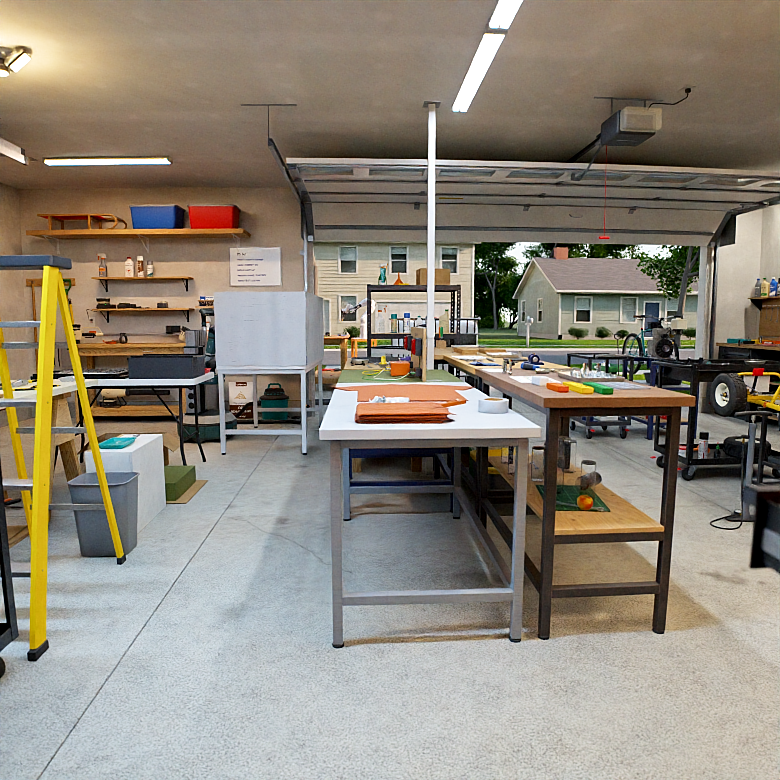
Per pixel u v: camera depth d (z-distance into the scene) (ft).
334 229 22.023
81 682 6.031
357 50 10.797
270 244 22.474
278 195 22.270
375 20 9.671
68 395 11.415
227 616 7.510
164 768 4.857
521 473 6.660
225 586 8.374
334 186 18.527
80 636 6.942
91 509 8.798
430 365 14.230
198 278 22.480
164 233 20.852
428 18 9.600
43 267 7.360
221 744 5.171
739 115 13.875
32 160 17.755
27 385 11.398
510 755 5.048
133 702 5.731
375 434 6.410
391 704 5.768
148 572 8.805
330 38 10.311
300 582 8.529
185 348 18.226
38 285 22.114
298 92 12.844
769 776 4.687
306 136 16.016
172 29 9.863
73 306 22.345
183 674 6.230
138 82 12.106
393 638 7.010
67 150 16.884
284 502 12.312
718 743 5.114
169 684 6.046
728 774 4.736
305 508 11.924
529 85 12.411
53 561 9.136
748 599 7.861
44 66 11.144
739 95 12.614
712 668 6.282
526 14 9.426
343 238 22.395
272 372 16.366
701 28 9.696
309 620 7.432
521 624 6.888
